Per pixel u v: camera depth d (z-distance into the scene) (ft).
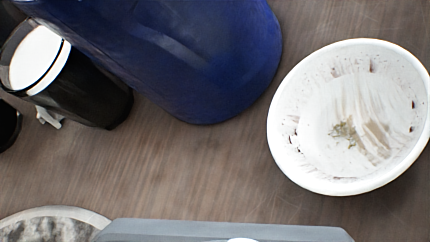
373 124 1.329
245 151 1.525
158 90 1.407
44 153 1.945
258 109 1.556
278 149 1.336
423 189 1.247
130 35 1.182
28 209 1.874
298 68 1.382
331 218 1.330
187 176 1.593
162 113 1.734
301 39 1.571
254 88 1.506
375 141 1.312
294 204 1.392
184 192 1.578
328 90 1.405
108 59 1.278
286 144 1.357
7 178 1.996
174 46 1.260
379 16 1.471
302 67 1.383
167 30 1.220
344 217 1.315
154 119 1.741
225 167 1.539
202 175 1.568
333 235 0.657
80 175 1.814
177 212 1.564
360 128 1.344
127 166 1.725
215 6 1.270
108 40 1.191
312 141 1.388
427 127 1.160
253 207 1.448
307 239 0.634
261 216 1.426
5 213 1.931
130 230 0.637
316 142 1.387
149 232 0.633
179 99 1.447
